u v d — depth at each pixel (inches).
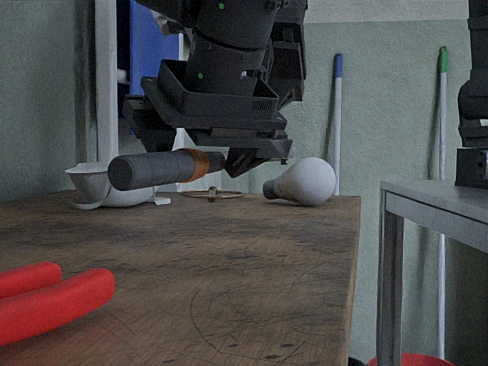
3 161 35.30
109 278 13.85
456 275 103.59
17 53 36.39
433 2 100.69
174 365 10.99
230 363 11.09
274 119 21.63
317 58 104.58
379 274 52.80
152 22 47.95
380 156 104.11
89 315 13.89
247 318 13.72
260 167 107.71
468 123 46.82
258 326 13.17
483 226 33.99
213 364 11.04
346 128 104.65
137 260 19.66
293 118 106.03
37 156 38.85
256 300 15.15
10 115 35.86
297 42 26.61
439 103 101.81
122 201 31.90
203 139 20.72
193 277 17.45
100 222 27.49
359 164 104.78
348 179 105.30
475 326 103.79
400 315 52.19
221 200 36.00
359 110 104.05
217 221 27.92
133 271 18.16
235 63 20.03
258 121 21.20
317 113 105.27
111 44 41.37
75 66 43.54
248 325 13.23
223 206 33.25
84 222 27.48
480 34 43.96
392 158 103.82
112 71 41.58
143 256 20.27
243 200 36.04
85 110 45.17
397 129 103.29
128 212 30.77
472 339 104.06
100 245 22.14
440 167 98.68
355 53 103.47
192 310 14.30
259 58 20.46
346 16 103.24
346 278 17.41
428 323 105.04
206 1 19.67
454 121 101.66
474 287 103.27
